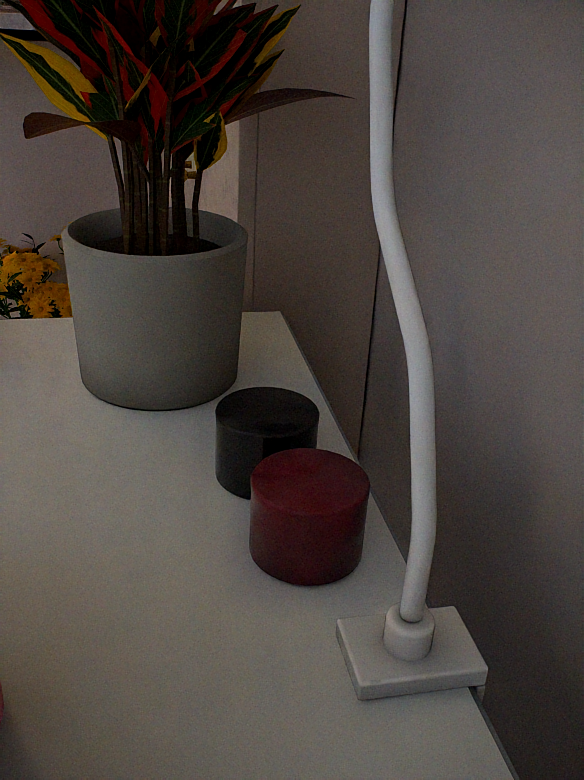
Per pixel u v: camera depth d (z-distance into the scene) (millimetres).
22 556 450
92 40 506
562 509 499
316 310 837
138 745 345
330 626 413
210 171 983
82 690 370
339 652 398
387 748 350
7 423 578
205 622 412
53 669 380
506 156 549
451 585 681
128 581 436
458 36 615
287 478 443
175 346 577
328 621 417
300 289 823
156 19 486
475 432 619
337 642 404
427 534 354
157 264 543
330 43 718
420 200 708
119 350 578
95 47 508
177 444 564
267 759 342
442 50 646
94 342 587
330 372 875
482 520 615
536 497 531
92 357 596
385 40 380
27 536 466
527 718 558
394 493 818
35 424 579
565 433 492
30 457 540
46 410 597
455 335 648
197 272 556
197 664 387
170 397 597
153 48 529
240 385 648
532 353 527
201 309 572
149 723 355
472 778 338
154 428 582
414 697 375
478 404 612
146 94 525
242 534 477
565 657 505
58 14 492
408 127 729
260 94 617
